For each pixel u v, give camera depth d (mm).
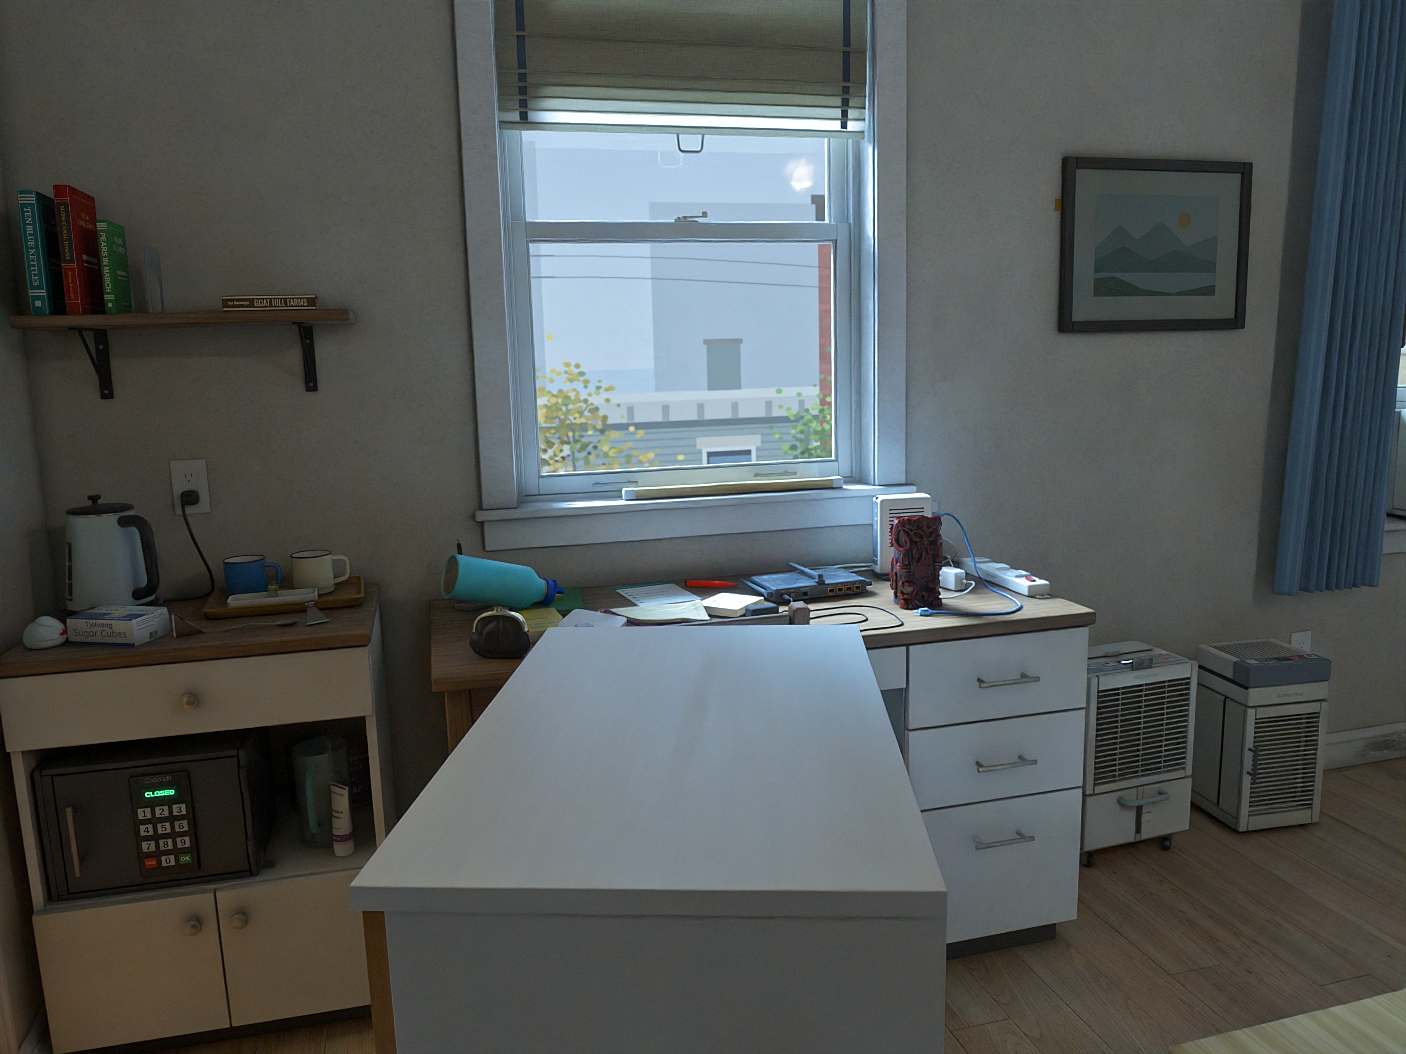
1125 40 2566
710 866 804
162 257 2099
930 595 2137
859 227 2543
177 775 1844
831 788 941
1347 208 2639
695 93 2345
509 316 2364
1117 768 2508
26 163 2013
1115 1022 1963
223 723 1830
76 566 1932
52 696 1752
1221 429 2810
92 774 1815
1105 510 2755
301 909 1916
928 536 2109
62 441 2103
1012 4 2477
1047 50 2518
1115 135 2598
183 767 1853
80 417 2105
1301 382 2731
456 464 2311
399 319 2234
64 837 1819
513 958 791
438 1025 805
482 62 2182
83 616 1824
